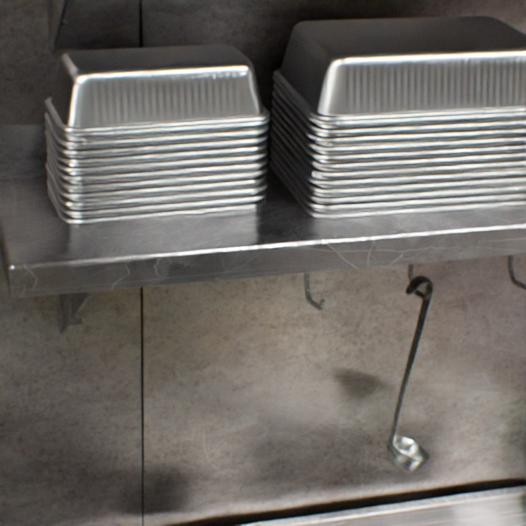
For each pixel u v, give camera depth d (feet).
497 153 3.931
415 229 3.806
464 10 4.474
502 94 3.864
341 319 4.844
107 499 4.884
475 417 5.203
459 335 5.020
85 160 3.681
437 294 4.915
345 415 5.026
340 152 3.794
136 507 4.935
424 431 5.161
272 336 4.793
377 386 5.012
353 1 4.351
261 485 5.052
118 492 4.885
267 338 4.790
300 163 3.947
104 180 3.741
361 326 4.881
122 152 3.702
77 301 3.937
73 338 4.574
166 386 4.756
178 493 4.961
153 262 3.591
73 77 3.641
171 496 4.958
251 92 3.788
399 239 3.775
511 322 5.062
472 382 5.128
